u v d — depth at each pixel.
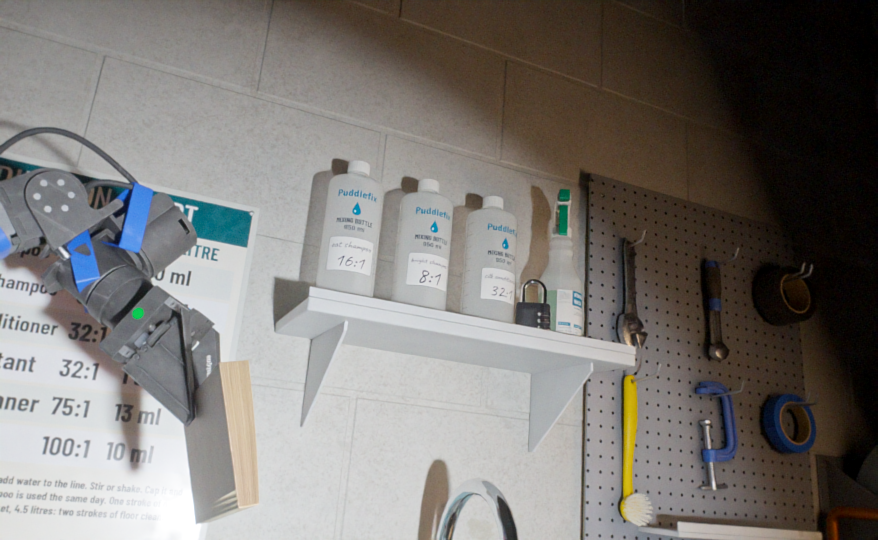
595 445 1.210
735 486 1.315
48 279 0.664
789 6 1.792
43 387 0.906
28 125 0.982
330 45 1.212
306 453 1.031
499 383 1.189
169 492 0.937
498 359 1.106
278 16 1.184
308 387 1.035
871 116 1.825
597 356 1.041
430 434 1.117
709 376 1.353
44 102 0.998
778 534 1.203
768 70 1.694
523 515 1.150
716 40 1.641
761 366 1.416
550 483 1.184
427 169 1.232
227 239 1.050
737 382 1.379
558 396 1.129
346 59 1.219
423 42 1.295
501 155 1.306
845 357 1.565
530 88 1.374
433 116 1.264
